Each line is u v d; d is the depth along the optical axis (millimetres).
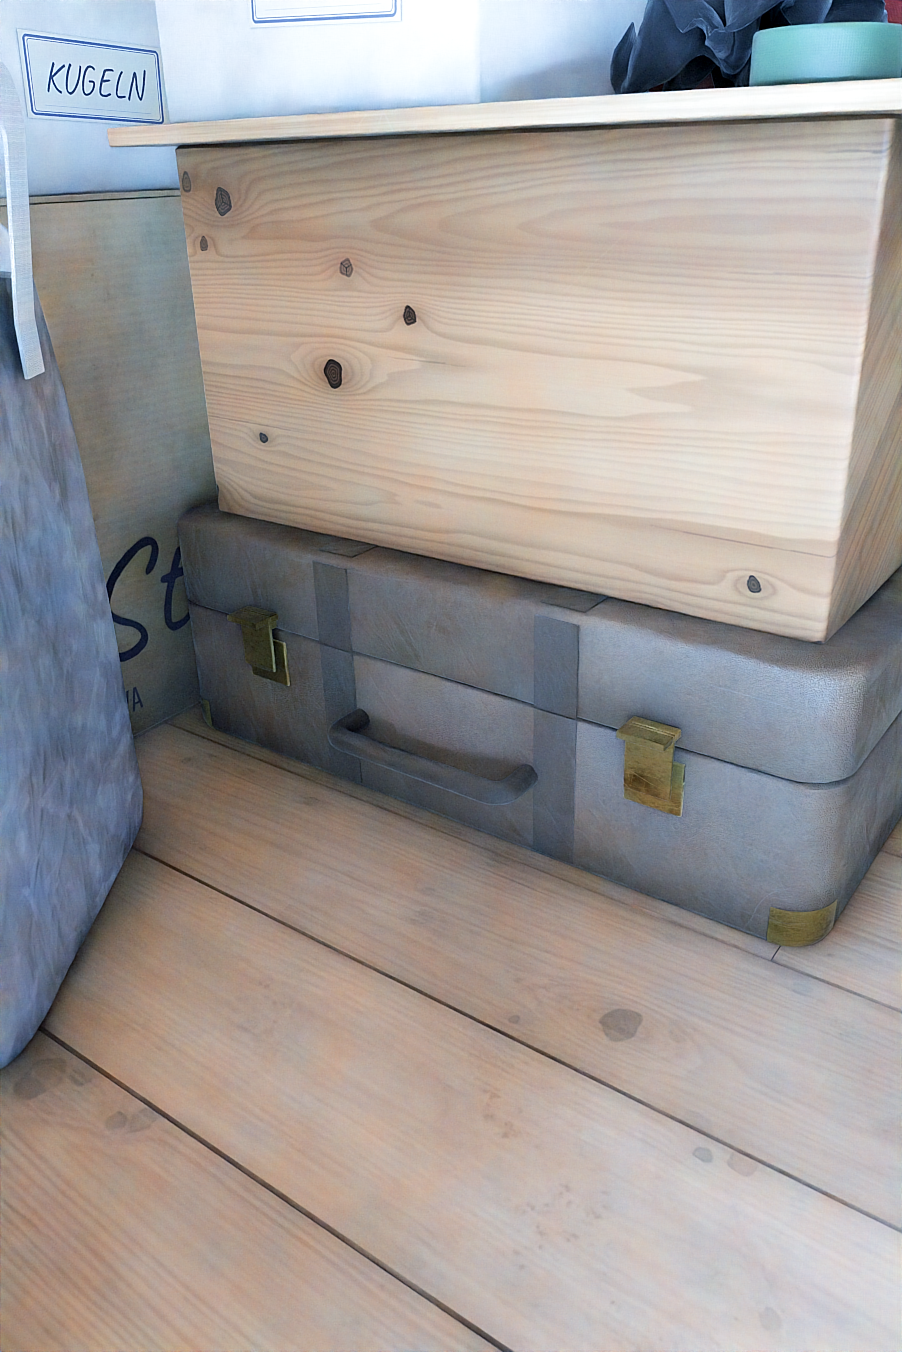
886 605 658
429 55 593
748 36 573
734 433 590
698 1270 469
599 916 692
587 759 693
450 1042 596
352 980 643
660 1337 443
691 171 552
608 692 663
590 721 684
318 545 789
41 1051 596
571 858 732
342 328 727
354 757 829
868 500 609
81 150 788
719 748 630
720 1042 591
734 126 531
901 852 746
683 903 690
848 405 548
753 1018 607
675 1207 498
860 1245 478
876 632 622
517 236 624
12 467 565
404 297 687
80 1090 570
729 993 625
